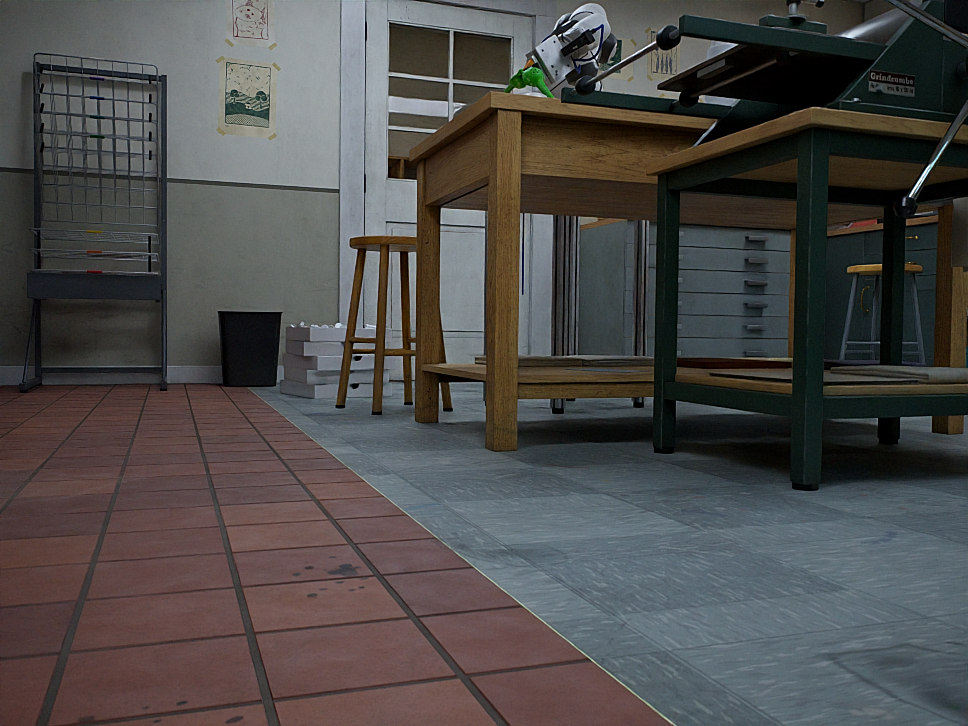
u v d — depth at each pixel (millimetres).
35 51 4147
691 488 1633
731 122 2124
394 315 4779
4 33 4101
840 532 1286
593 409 3250
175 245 4386
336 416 2880
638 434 2479
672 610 917
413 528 1279
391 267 4768
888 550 1183
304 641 813
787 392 1714
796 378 1636
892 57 1666
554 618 887
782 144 1681
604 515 1385
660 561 1112
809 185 1603
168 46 4342
